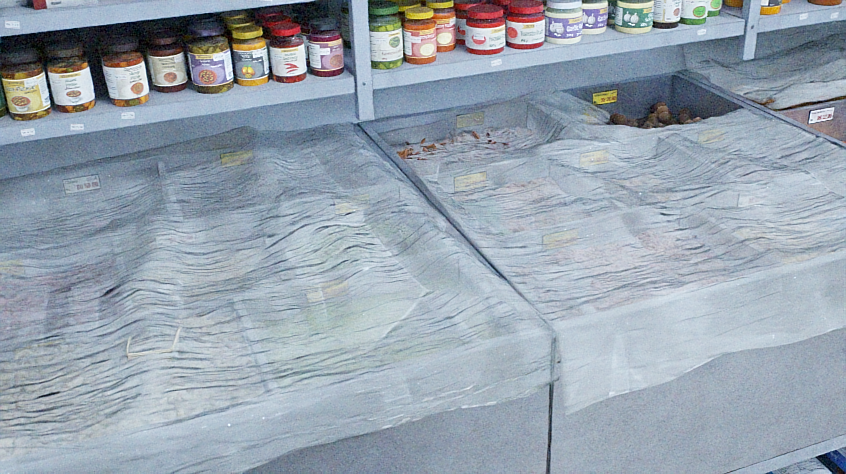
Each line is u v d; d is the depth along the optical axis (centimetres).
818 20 219.3
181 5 164.1
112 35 170.0
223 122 208.8
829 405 170.4
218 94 173.9
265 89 176.3
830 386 168.0
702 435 160.4
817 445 174.2
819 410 169.8
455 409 136.6
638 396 150.3
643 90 243.2
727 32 210.9
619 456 154.8
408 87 222.1
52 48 163.3
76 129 166.3
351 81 182.0
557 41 197.4
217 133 209.3
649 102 245.6
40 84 162.8
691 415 157.1
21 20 155.5
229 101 174.6
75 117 165.4
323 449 130.6
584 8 201.5
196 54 170.7
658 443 157.0
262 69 177.1
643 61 244.2
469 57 190.9
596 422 149.2
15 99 161.8
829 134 227.5
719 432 161.8
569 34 196.5
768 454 169.5
